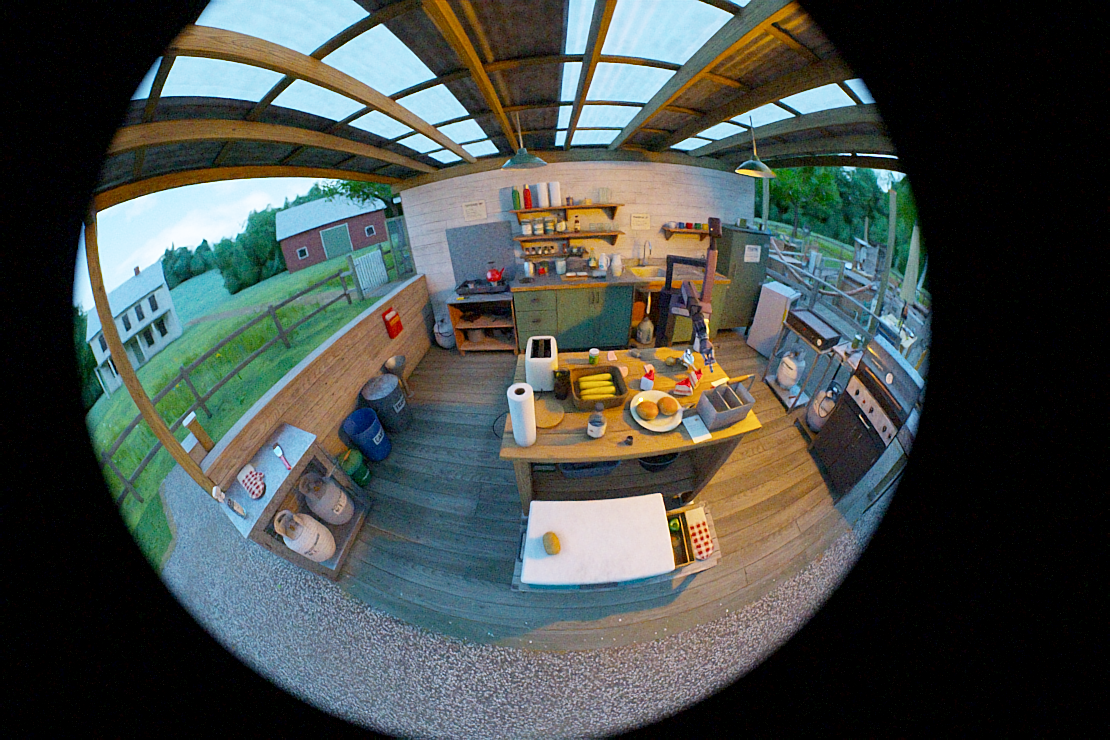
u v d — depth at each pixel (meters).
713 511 0.939
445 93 1.185
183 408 1.976
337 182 9.936
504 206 2.828
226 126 0.453
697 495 1.098
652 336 2.947
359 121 1.242
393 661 0.353
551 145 2.635
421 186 2.844
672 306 1.633
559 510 0.805
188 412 1.647
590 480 1.289
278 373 3.237
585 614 0.649
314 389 1.524
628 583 0.578
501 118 1.448
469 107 1.452
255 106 0.517
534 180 2.630
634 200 2.513
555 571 0.575
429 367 3.048
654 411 0.912
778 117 0.678
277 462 0.878
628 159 2.318
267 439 1.027
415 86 0.986
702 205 2.318
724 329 2.724
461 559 1.061
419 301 3.272
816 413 0.858
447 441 1.980
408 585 0.870
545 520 0.775
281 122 0.810
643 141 2.281
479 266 3.217
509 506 1.395
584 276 2.588
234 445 0.773
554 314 2.688
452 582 0.915
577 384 1.227
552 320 2.724
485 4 0.447
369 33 0.469
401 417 2.082
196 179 0.574
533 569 0.595
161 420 0.332
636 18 0.441
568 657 0.414
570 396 1.168
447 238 3.109
